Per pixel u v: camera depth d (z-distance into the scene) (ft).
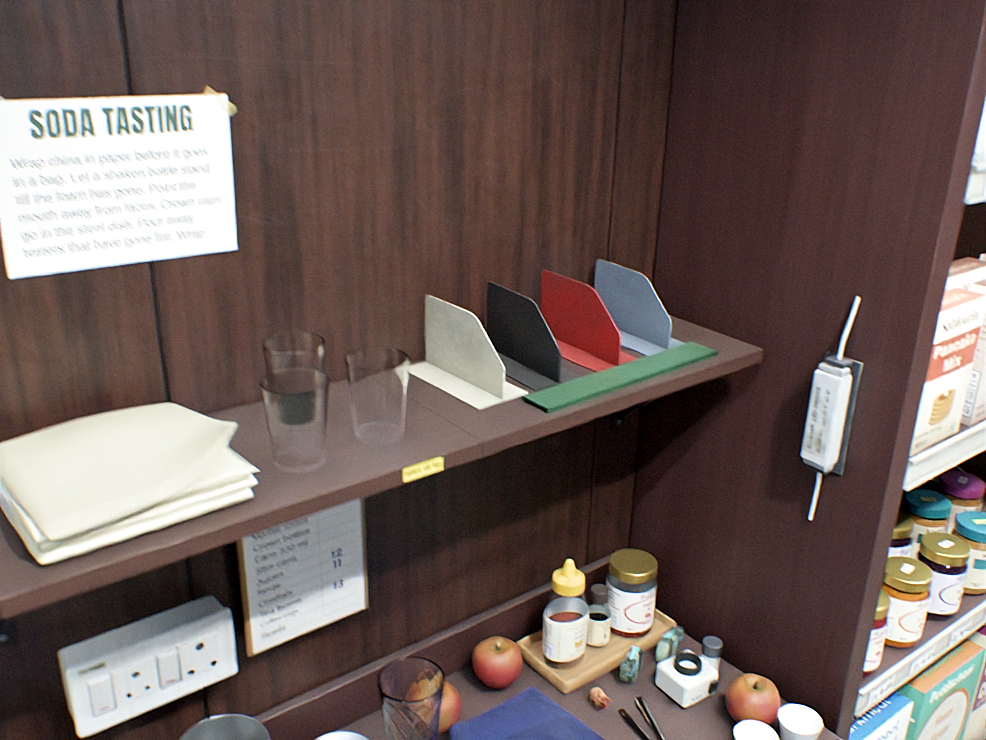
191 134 2.929
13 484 2.555
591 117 3.914
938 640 4.578
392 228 3.496
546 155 3.832
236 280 3.184
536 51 3.636
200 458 2.623
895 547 4.849
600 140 3.985
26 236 2.735
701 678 4.230
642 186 4.229
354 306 3.504
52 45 2.625
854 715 4.708
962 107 3.172
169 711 3.581
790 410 4.007
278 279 3.278
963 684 5.175
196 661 3.398
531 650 4.558
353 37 3.160
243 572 3.487
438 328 3.601
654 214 4.336
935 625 4.712
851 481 3.848
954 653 5.157
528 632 4.661
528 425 3.224
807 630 4.203
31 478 2.580
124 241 2.909
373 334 3.596
